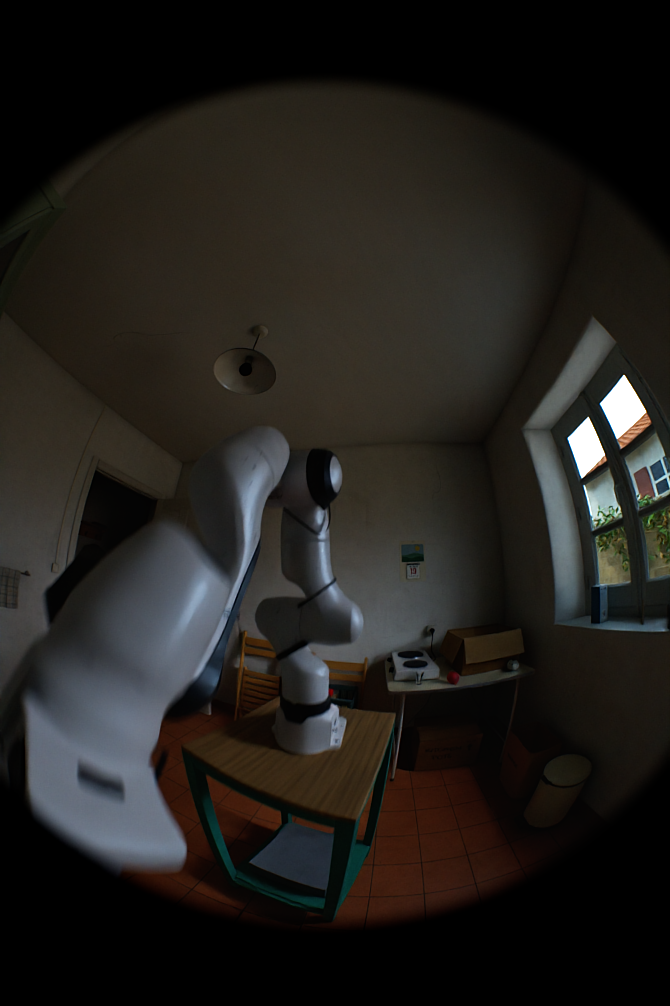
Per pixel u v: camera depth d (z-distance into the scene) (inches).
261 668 68.65
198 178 9.81
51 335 26.49
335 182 14.25
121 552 4.00
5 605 20.27
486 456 77.90
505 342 39.21
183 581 4.31
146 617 3.36
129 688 2.52
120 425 67.17
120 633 2.86
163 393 59.74
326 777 10.82
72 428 47.20
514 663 37.81
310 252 27.32
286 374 57.20
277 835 11.52
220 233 21.50
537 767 15.05
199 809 8.24
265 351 49.75
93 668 2.23
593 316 16.65
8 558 25.18
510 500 62.38
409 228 21.13
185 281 29.34
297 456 17.21
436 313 37.17
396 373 55.16
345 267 30.16
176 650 3.58
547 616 39.14
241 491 10.91
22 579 28.65
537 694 33.13
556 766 11.01
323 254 27.73
